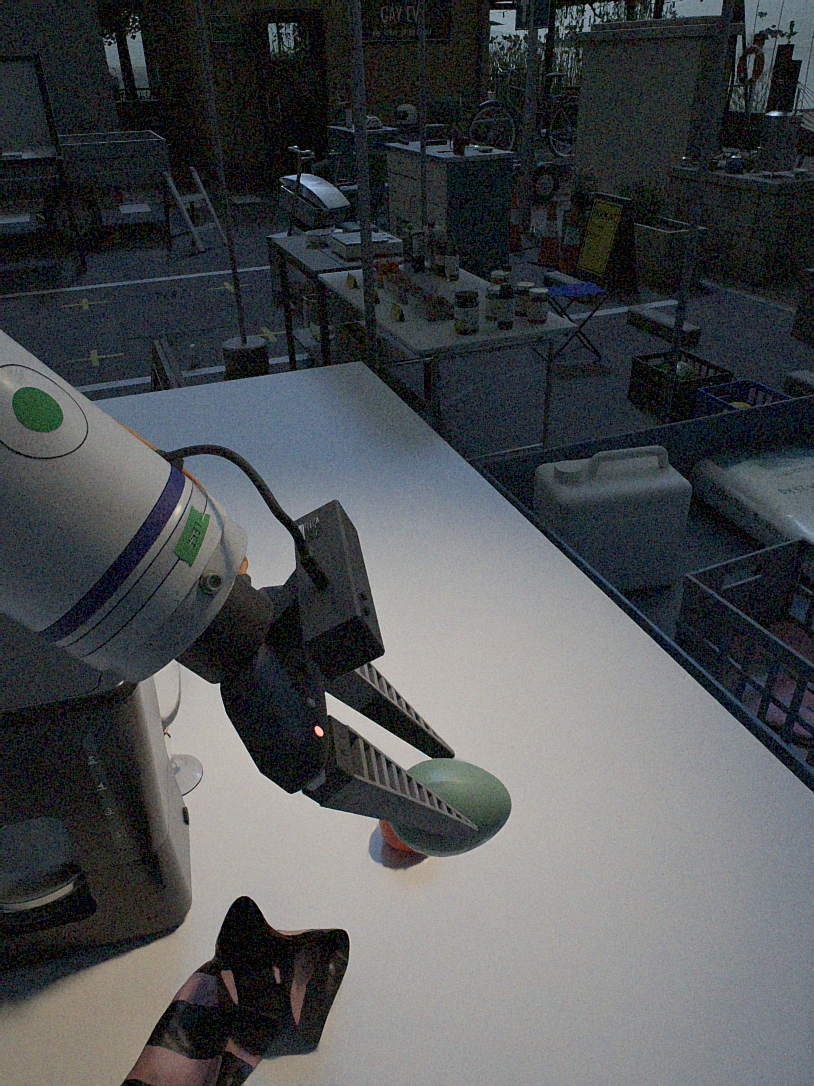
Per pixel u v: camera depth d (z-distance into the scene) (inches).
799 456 80.90
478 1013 24.04
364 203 85.18
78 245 269.86
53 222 306.00
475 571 44.55
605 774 31.84
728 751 32.72
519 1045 23.24
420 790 17.40
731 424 81.48
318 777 14.71
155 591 13.54
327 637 13.77
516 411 157.74
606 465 68.75
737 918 26.45
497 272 119.52
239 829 30.01
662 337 195.72
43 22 421.41
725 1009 23.96
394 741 33.66
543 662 37.77
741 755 32.52
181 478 14.68
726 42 91.62
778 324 202.41
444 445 59.01
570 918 26.60
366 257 88.11
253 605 15.66
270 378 72.35
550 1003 24.24
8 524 12.39
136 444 14.18
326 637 13.77
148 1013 24.29
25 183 303.06
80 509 12.82
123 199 417.38
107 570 13.18
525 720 34.52
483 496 52.07
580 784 31.44
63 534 12.73
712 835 29.25
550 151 410.32
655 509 65.91
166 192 289.85
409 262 138.60
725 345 189.28
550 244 262.12
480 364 182.11
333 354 163.80
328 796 15.17
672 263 232.76
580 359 183.32
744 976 24.80
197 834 29.86
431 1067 22.79
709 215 245.67
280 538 48.15
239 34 398.29
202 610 14.07
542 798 30.90
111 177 311.83
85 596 13.16
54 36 425.93
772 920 26.36
